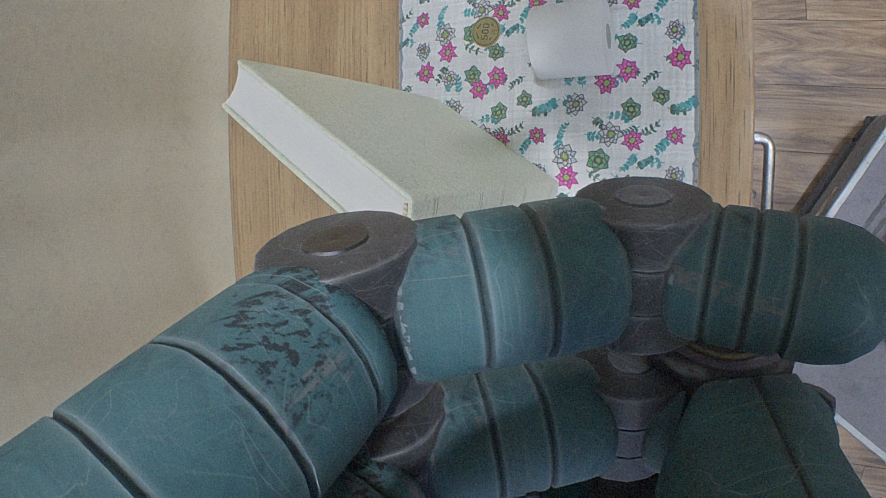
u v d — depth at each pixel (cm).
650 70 33.1
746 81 30.1
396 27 43.1
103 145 42.9
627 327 8.2
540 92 37.3
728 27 30.0
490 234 7.7
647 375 9.4
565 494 10.9
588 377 9.5
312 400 5.5
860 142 73.4
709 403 7.9
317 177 21.9
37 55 35.6
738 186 31.4
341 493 7.5
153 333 49.4
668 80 32.6
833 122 89.5
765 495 5.8
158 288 49.9
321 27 47.3
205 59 52.6
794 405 7.1
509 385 9.6
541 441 8.8
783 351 6.8
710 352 8.8
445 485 8.7
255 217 55.7
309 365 5.7
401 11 42.4
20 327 36.1
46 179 37.9
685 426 8.0
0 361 34.3
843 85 87.1
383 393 6.8
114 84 43.1
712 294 7.1
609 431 9.0
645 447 9.1
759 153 99.0
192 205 53.3
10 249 35.2
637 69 33.6
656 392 8.9
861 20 82.8
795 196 96.1
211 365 5.2
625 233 7.5
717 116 31.4
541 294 7.3
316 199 50.4
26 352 36.5
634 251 7.6
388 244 7.5
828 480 5.6
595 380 9.4
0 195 34.1
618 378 9.4
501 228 7.8
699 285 7.2
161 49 47.3
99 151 42.6
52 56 36.8
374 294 7.0
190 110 51.7
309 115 21.6
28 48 34.7
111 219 44.4
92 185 42.2
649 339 8.2
